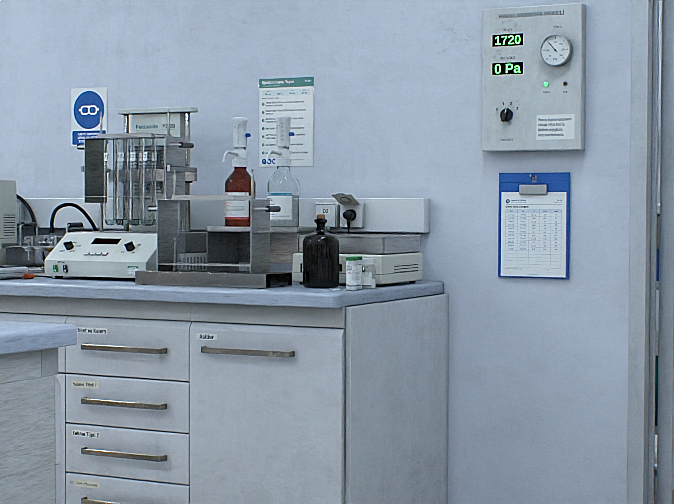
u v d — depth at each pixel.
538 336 4.387
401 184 4.586
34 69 5.256
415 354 4.294
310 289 4.050
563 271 4.331
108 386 4.261
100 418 4.278
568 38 4.270
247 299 3.989
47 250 4.997
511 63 4.354
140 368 4.206
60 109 5.206
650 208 4.260
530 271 4.380
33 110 5.264
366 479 4.008
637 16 4.214
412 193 4.569
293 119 4.759
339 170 4.687
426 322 4.363
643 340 4.233
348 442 3.917
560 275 4.336
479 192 4.463
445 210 4.518
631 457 4.260
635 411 4.251
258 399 4.023
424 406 4.361
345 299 3.909
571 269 4.332
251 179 4.162
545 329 4.376
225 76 4.878
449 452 4.535
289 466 3.982
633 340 4.247
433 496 4.436
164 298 4.118
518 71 4.345
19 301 4.418
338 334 3.904
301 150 4.749
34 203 5.211
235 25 4.854
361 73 4.640
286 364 3.978
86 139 4.715
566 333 4.345
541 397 4.388
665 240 4.326
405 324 4.225
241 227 4.510
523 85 4.339
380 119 4.613
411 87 4.560
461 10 4.474
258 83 4.819
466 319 4.495
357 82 4.648
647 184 4.225
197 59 4.929
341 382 3.900
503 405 4.446
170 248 4.315
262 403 4.017
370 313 4.011
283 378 3.983
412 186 4.568
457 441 4.521
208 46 4.907
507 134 4.367
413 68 4.555
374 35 4.615
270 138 4.802
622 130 4.248
